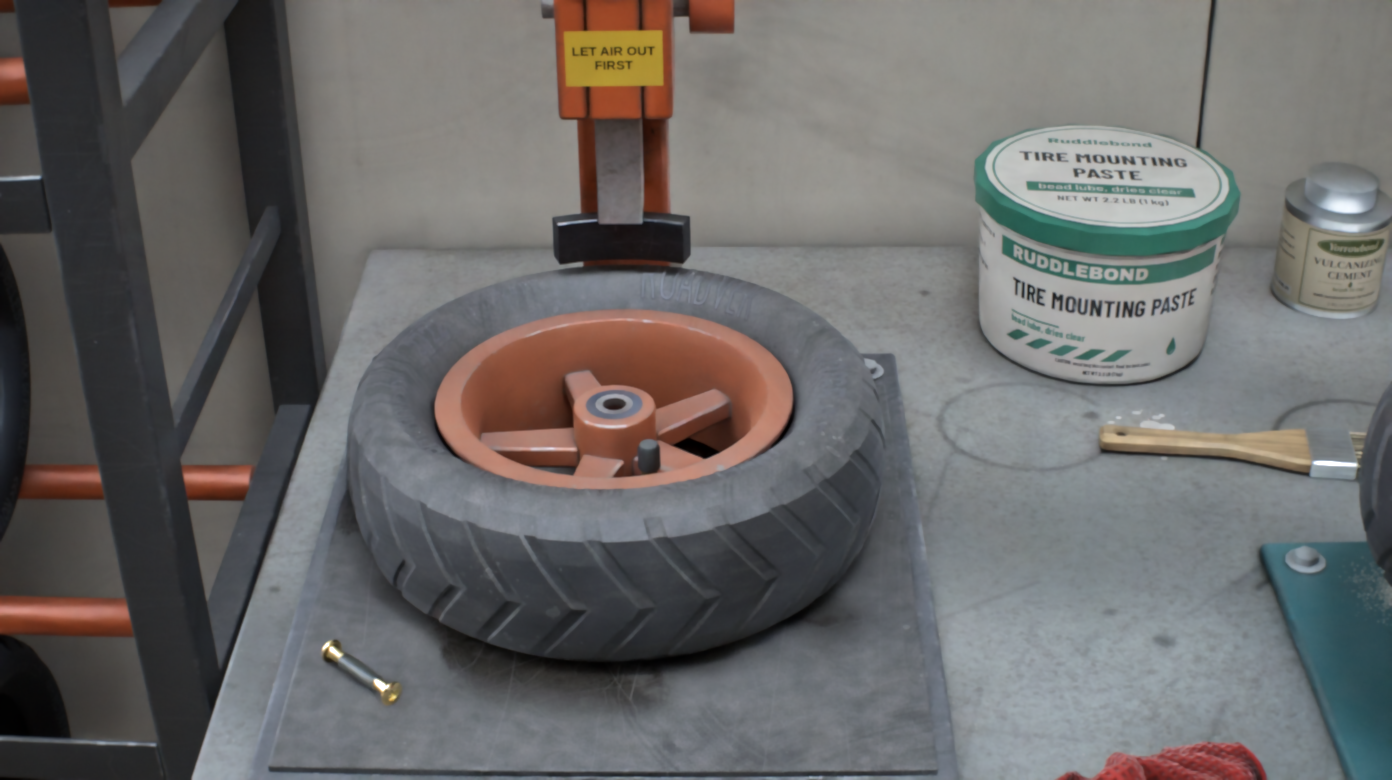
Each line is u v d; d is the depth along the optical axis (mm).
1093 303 1108
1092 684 900
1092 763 852
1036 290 1122
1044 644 928
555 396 1034
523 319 1033
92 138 855
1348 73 1239
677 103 1260
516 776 837
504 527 857
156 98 956
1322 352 1173
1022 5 1221
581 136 1047
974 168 1168
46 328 1353
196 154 1282
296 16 1231
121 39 1239
